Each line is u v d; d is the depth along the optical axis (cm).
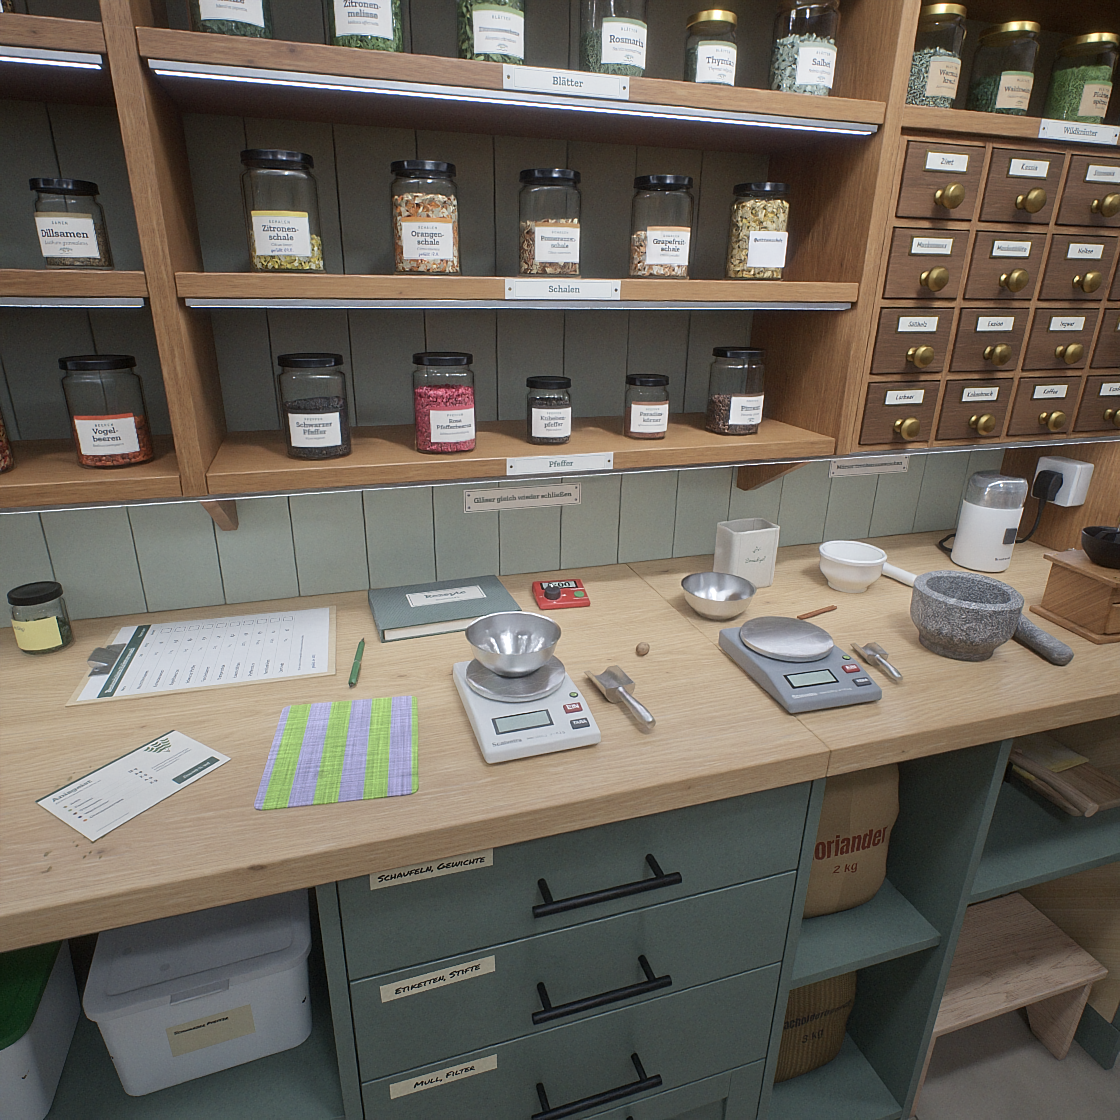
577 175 91.0
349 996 78.6
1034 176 105.4
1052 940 139.3
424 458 94.0
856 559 130.7
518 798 74.6
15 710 88.4
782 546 147.1
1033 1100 133.9
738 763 80.6
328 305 83.1
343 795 74.4
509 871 77.7
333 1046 91.8
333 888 71.6
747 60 113.1
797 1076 123.6
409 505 121.0
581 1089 93.7
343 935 76.4
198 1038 85.2
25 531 105.2
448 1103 87.1
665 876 79.6
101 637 106.5
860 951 106.0
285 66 74.3
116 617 112.8
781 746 83.6
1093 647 107.8
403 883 74.0
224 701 90.9
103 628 109.2
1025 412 120.2
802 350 115.7
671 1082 99.0
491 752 78.7
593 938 85.0
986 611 98.2
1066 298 114.8
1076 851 115.7
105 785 75.4
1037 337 115.7
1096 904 137.7
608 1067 93.9
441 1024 82.3
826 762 83.8
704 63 90.9
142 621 111.6
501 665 85.3
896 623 114.6
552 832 75.0
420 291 85.4
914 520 155.3
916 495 153.0
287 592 119.8
